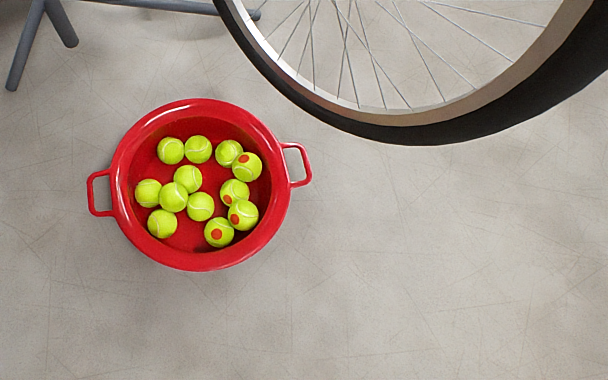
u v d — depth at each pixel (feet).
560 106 2.916
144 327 2.495
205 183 2.769
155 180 2.632
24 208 2.750
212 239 2.468
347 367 2.404
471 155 2.811
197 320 2.503
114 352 2.453
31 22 2.615
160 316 2.514
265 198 2.597
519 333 2.445
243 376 2.399
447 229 2.652
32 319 2.522
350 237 2.647
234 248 2.266
